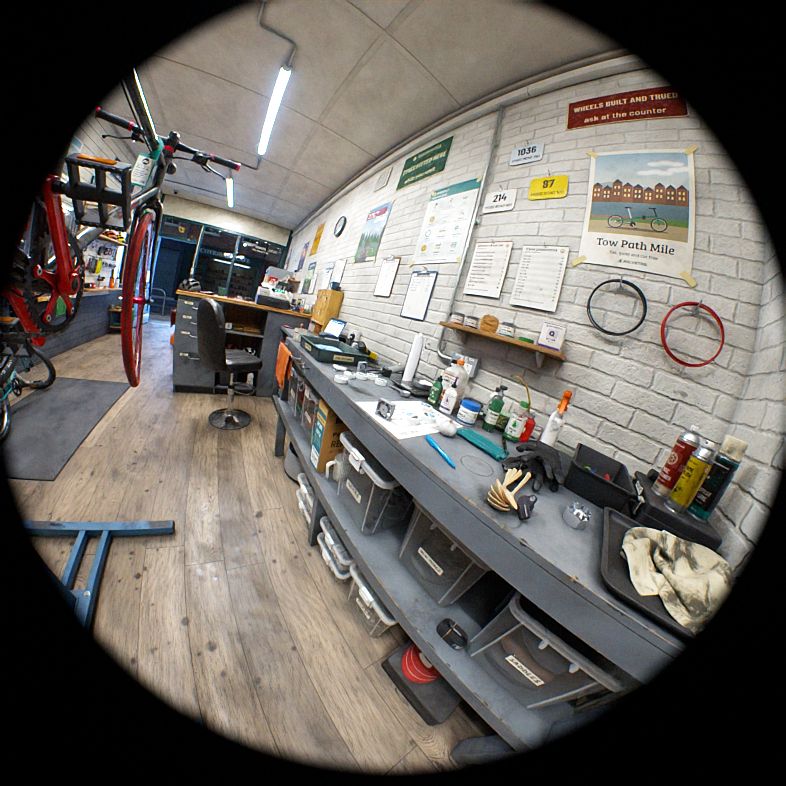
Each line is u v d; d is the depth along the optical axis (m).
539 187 0.767
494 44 0.522
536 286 0.810
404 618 0.420
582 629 0.160
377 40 0.625
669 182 0.357
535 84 0.628
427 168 1.373
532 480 0.458
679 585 0.125
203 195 3.126
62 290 0.148
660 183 0.384
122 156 1.274
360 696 0.368
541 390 0.790
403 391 0.878
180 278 8.006
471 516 0.341
